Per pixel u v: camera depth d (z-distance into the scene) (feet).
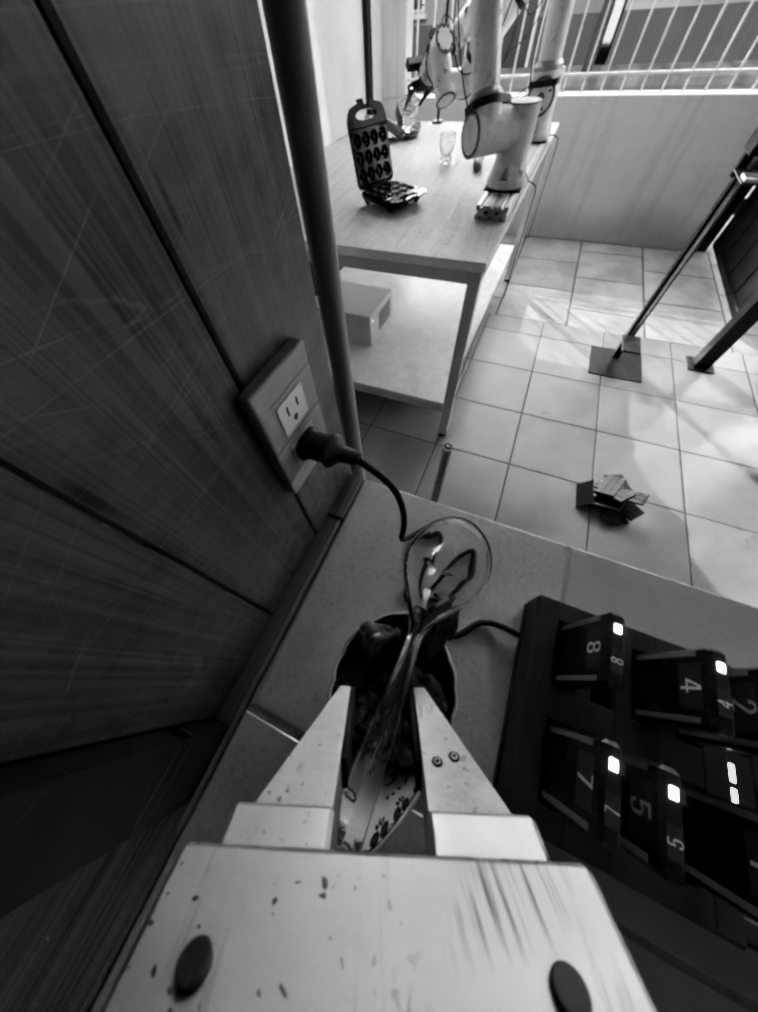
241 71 0.446
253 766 0.930
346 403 1.225
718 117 6.840
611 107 7.287
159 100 0.371
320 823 0.280
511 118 3.402
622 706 0.829
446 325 6.215
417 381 5.401
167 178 0.404
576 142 7.907
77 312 0.364
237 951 0.184
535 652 0.908
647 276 8.121
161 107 0.375
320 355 0.890
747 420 5.471
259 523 0.872
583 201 8.686
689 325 6.955
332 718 0.402
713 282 7.791
